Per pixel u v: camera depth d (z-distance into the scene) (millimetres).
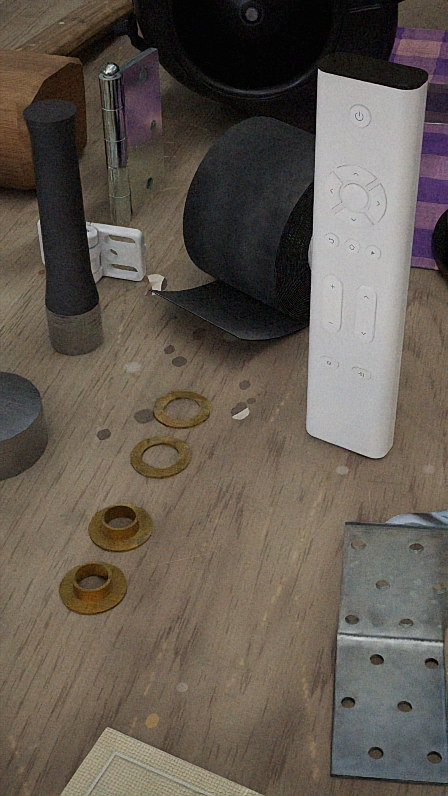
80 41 819
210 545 469
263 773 387
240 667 421
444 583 405
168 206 684
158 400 541
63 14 931
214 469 505
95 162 729
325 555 464
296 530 475
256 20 706
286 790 382
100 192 699
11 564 463
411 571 403
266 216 539
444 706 404
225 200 553
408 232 437
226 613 441
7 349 576
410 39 875
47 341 580
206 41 765
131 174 663
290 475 501
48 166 509
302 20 719
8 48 878
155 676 419
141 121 655
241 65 771
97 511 486
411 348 571
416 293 608
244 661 424
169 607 444
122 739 395
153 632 435
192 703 409
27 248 650
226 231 556
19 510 487
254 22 707
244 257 553
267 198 540
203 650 428
